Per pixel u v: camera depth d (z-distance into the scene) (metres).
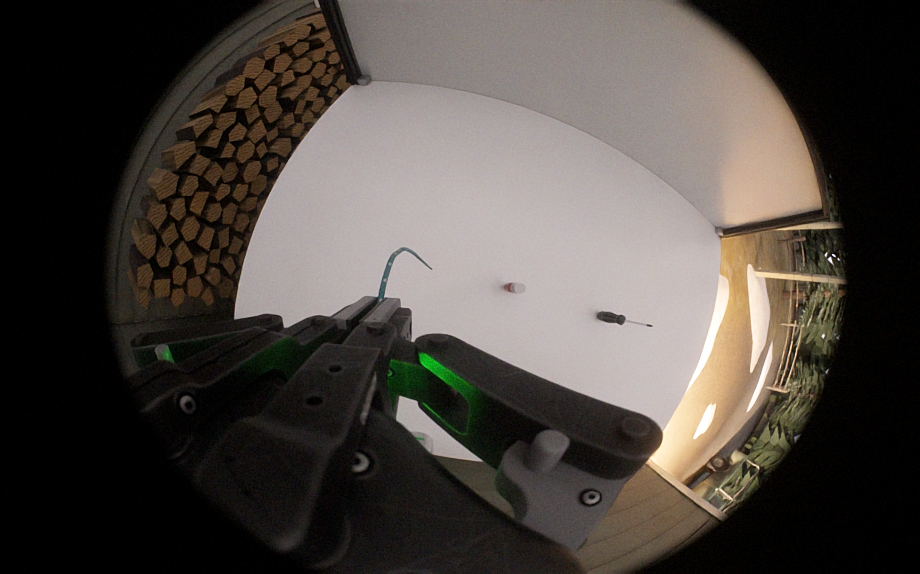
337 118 0.525
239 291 0.467
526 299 0.562
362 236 0.525
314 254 0.508
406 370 0.051
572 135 0.608
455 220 0.552
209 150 0.423
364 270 0.523
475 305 0.548
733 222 0.565
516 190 0.573
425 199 0.546
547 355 0.562
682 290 0.634
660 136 0.453
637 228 0.615
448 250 0.547
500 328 0.552
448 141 0.560
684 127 0.355
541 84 0.464
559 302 0.571
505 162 0.574
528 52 0.346
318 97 0.842
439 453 0.514
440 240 0.546
